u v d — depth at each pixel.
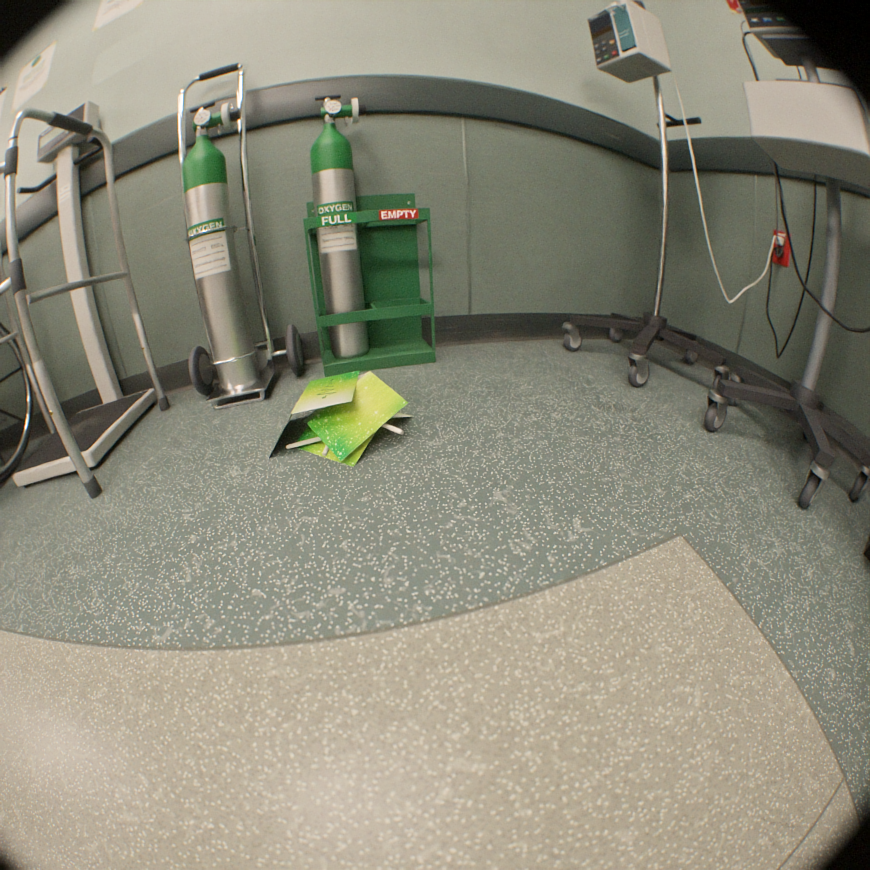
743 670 0.196
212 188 0.515
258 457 0.583
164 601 0.322
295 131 0.632
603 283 1.077
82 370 0.806
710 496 0.418
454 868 0.123
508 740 0.210
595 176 0.835
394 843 0.143
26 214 0.400
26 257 0.496
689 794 0.123
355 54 0.507
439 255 0.937
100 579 0.336
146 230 0.662
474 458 0.544
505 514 0.433
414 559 0.381
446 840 0.144
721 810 0.095
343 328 0.866
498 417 0.657
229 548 0.400
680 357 1.054
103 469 0.585
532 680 0.252
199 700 0.230
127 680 0.228
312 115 0.604
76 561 0.356
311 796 0.172
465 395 0.752
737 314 0.769
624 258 1.029
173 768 0.167
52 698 0.173
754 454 0.499
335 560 0.384
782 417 0.640
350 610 0.327
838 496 0.343
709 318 0.900
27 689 0.163
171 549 0.394
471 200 0.852
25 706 0.143
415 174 0.781
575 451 0.545
